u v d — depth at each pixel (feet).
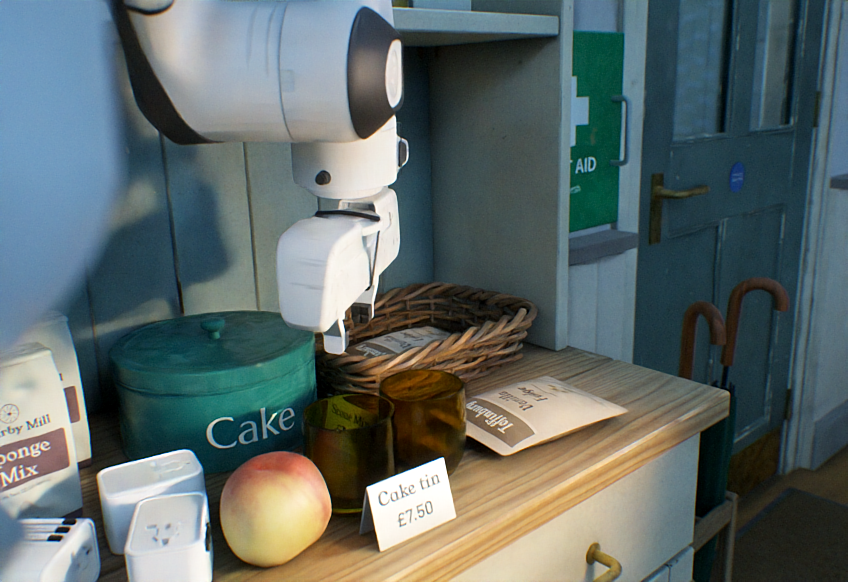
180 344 2.507
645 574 2.803
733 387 4.604
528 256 3.329
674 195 5.439
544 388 2.642
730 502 4.753
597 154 4.304
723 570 4.907
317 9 1.645
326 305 1.938
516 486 2.214
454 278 3.715
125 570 1.873
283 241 1.951
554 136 3.102
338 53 1.601
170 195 2.847
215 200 2.969
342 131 1.700
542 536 2.325
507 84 3.237
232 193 3.012
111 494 1.894
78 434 2.361
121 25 1.495
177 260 2.909
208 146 2.913
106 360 2.791
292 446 2.469
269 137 1.742
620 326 5.288
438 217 3.720
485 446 2.465
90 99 0.321
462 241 3.624
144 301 2.848
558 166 3.116
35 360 2.004
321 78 1.612
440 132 3.598
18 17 0.271
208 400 2.280
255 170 3.062
